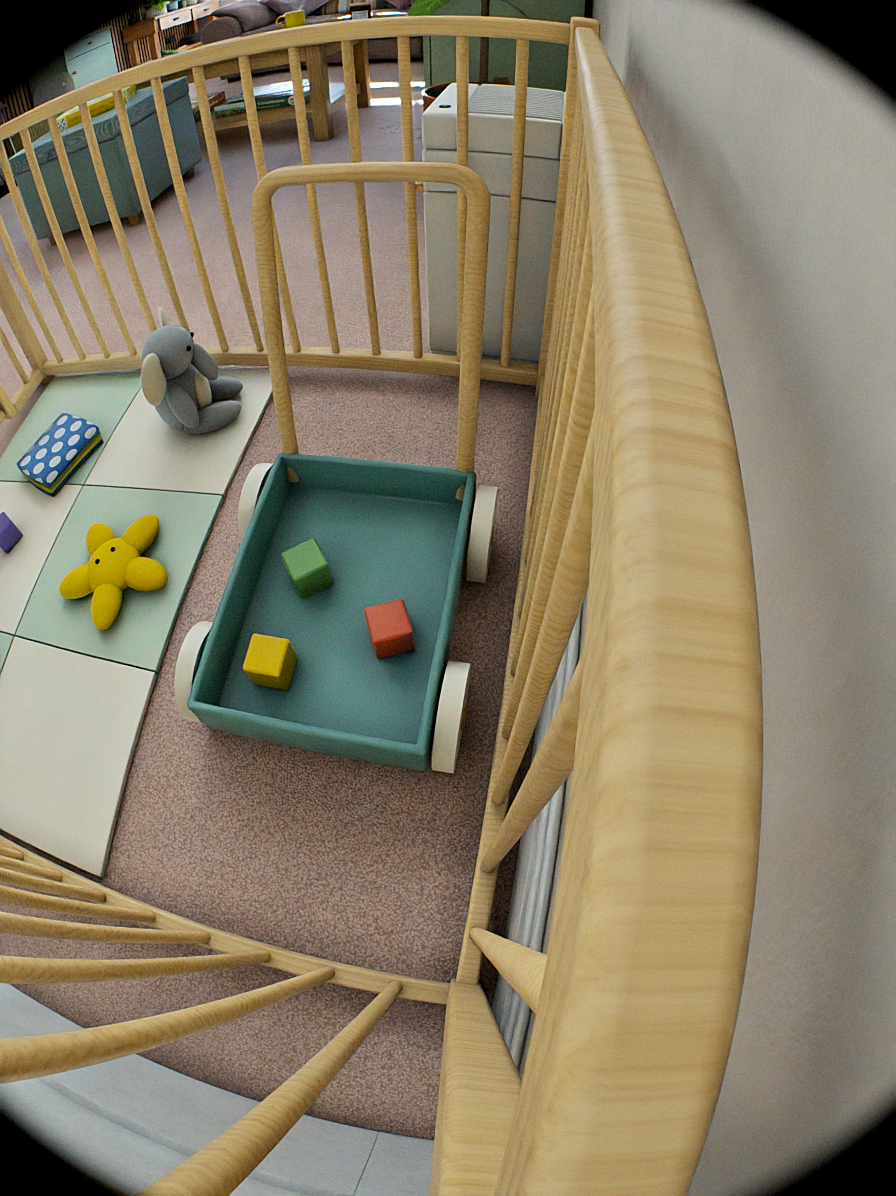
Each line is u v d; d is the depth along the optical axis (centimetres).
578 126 39.1
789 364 15.0
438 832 64.9
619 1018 5.2
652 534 8.1
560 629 26.0
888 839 8.1
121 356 97.8
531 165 64.1
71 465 88.0
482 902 56.7
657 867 6.0
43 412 97.7
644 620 7.5
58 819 62.9
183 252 125.7
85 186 121.0
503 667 74.0
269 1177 30.5
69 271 78.8
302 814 65.8
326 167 47.0
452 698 60.1
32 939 55.7
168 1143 31.1
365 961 57.9
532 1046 6.8
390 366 94.7
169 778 67.3
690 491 8.4
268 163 154.9
